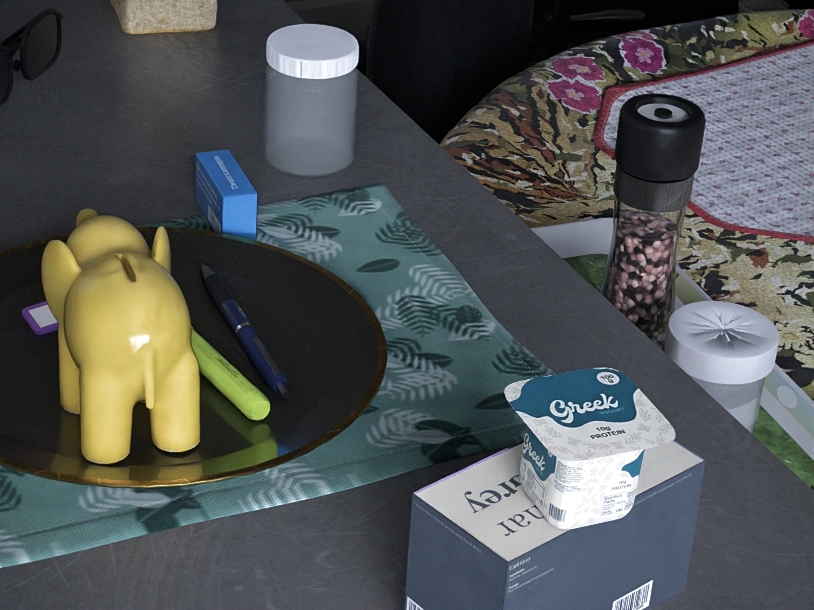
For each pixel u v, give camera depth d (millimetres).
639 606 999
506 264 1289
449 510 937
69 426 1101
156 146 1399
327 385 1149
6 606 981
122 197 1335
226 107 1457
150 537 1033
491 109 1798
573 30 3643
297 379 1153
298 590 1004
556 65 1888
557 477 910
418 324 1220
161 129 1422
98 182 1350
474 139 1740
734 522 1072
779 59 1962
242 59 1528
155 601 991
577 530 933
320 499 1068
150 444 1091
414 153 1413
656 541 983
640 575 987
